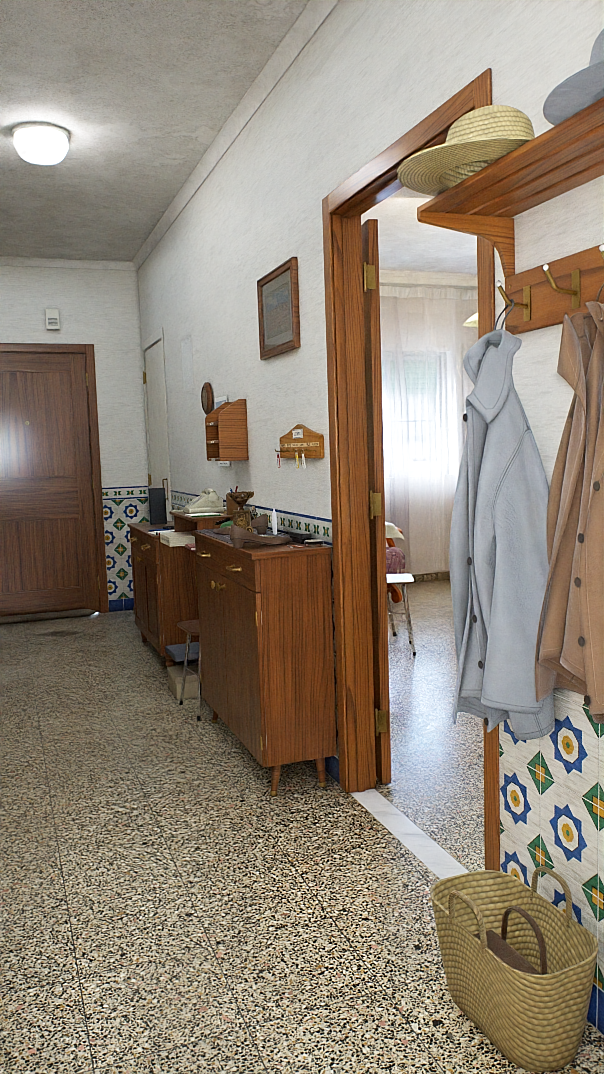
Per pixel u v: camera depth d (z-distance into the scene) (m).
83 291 6.426
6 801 3.064
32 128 3.715
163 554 4.656
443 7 2.089
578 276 1.648
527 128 1.544
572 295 1.669
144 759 3.446
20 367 6.315
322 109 2.863
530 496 1.746
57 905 2.340
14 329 6.275
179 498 5.562
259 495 3.858
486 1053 1.713
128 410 6.618
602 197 1.600
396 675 4.581
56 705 4.232
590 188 1.630
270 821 2.833
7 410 6.316
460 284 7.407
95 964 2.061
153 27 2.908
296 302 3.198
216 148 4.076
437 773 3.198
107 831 2.795
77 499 6.539
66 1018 1.863
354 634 2.988
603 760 1.698
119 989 1.961
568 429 1.528
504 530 1.763
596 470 1.442
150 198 4.887
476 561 1.787
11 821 2.894
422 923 2.195
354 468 2.936
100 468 6.569
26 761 3.464
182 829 2.794
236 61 3.190
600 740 1.702
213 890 2.397
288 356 3.357
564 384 1.746
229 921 2.235
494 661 1.755
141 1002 1.912
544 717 1.808
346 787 3.045
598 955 1.750
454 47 2.054
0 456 6.326
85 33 2.931
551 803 1.875
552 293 1.732
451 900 1.787
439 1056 1.710
